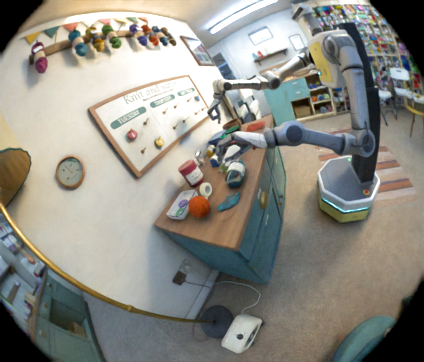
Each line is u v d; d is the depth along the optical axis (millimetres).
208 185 563
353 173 644
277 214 823
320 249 666
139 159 605
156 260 613
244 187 486
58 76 267
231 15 1104
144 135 633
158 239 647
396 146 491
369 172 469
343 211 608
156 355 430
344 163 757
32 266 766
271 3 802
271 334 401
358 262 397
